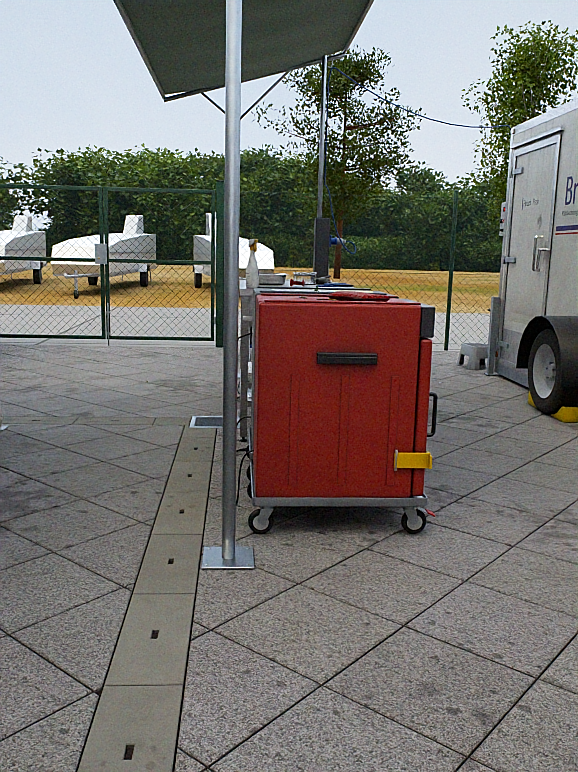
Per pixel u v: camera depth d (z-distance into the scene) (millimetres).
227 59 2241
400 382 2670
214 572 2449
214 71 5344
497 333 6603
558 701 1780
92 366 6653
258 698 1763
